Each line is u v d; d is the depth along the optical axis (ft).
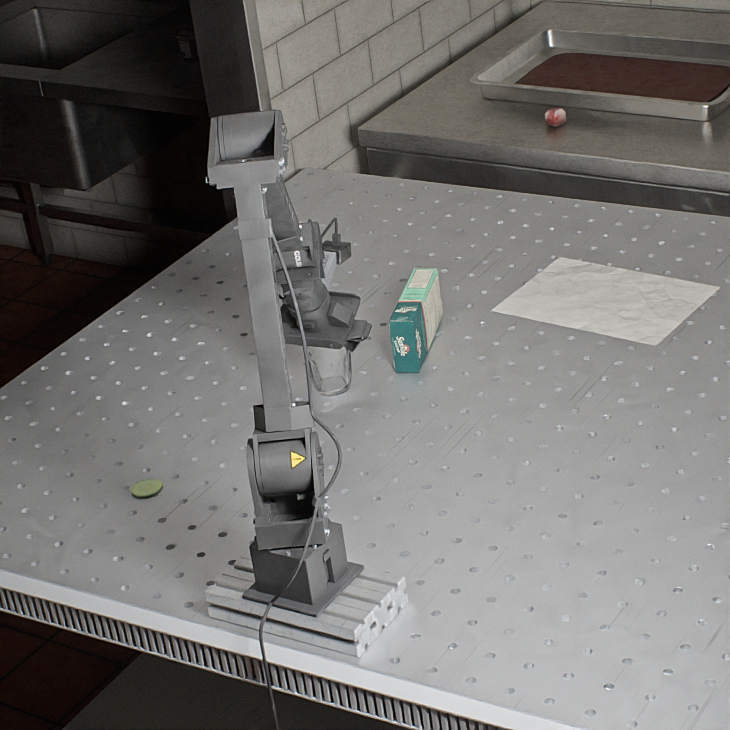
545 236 10.721
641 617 7.502
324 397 9.405
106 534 8.548
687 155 11.032
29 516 8.770
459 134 11.774
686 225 10.610
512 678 7.269
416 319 9.436
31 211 18.075
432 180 11.999
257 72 11.798
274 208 8.150
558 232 10.745
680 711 6.973
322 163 12.580
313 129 12.432
